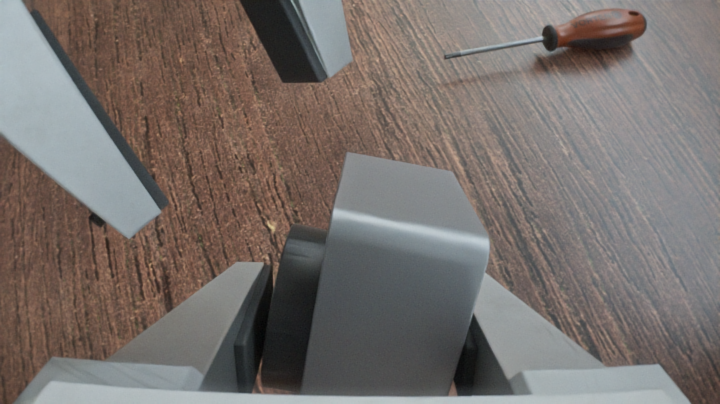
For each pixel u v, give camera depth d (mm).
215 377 75
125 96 342
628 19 327
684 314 259
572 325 260
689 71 336
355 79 340
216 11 376
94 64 358
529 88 332
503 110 324
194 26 370
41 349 263
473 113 324
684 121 317
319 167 309
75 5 390
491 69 340
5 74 56
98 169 67
